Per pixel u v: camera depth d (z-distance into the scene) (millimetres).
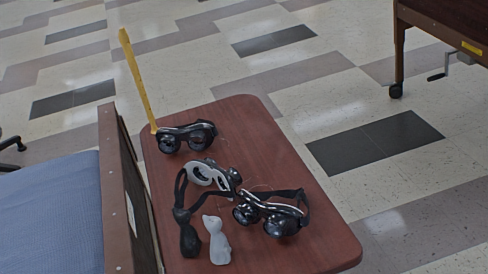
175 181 1133
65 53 4266
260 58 3426
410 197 2022
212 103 1507
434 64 2898
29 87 3779
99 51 4148
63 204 1288
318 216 1016
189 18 4420
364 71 2988
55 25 5025
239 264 949
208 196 1138
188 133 1268
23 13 5666
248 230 1021
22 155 2922
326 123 2594
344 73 3014
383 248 1828
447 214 1907
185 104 3069
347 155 2333
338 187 2157
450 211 1917
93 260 1095
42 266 1112
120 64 3819
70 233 1185
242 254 969
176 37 4080
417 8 2206
